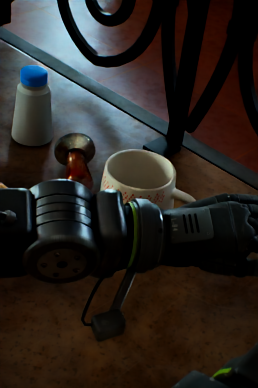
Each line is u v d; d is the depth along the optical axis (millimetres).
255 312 780
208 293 796
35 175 941
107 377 684
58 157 946
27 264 554
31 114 968
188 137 1087
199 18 914
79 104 1110
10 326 723
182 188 957
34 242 540
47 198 563
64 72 1214
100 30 2825
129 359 706
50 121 996
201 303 782
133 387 679
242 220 587
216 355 723
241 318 770
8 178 929
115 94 1171
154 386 682
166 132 1091
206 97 1007
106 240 555
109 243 558
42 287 773
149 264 576
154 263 581
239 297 797
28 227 543
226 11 3150
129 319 749
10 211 540
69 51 2636
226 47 948
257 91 2550
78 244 542
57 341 714
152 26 1028
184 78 974
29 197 566
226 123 2335
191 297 788
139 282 797
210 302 785
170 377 694
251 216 597
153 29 1032
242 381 316
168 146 1027
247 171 1028
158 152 1011
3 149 983
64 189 569
